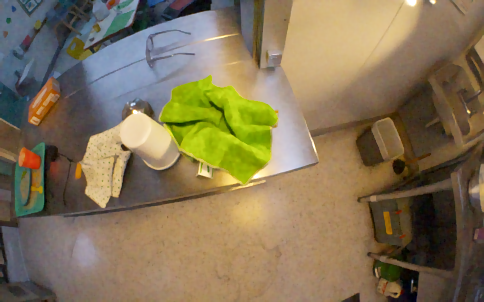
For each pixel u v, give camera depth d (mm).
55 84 494
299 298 1035
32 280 983
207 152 362
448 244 496
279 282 1088
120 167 387
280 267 1121
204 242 1198
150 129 282
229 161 388
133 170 413
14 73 1088
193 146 351
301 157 402
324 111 952
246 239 1193
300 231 1185
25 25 1003
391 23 346
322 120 1076
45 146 457
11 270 943
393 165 1249
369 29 388
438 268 381
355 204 1205
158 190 397
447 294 243
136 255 1176
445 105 505
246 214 1241
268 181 1296
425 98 874
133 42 550
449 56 441
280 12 302
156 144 310
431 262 499
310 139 412
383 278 960
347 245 1123
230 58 490
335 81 670
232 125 367
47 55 1795
